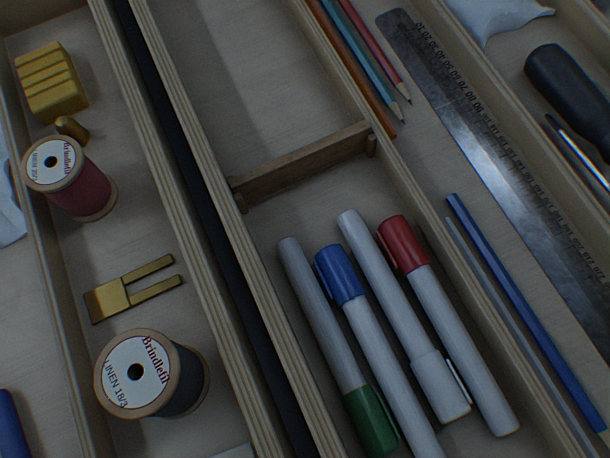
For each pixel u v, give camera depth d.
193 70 0.367
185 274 0.309
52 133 0.358
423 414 0.256
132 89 0.307
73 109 0.359
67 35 0.391
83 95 0.358
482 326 0.272
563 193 0.294
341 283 0.279
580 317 0.278
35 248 0.297
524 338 0.272
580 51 0.344
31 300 0.312
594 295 0.282
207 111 0.352
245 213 0.319
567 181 0.286
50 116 0.355
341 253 0.286
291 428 0.276
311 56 0.362
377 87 0.341
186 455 0.271
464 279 0.270
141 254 0.317
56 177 0.284
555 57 0.314
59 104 0.349
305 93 0.351
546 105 0.330
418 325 0.270
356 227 0.295
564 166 0.288
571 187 0.285
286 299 0.298
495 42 0.353
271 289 0.254
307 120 0.342
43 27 0.397
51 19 0.399
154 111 0.338
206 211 0.330
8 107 0.342
